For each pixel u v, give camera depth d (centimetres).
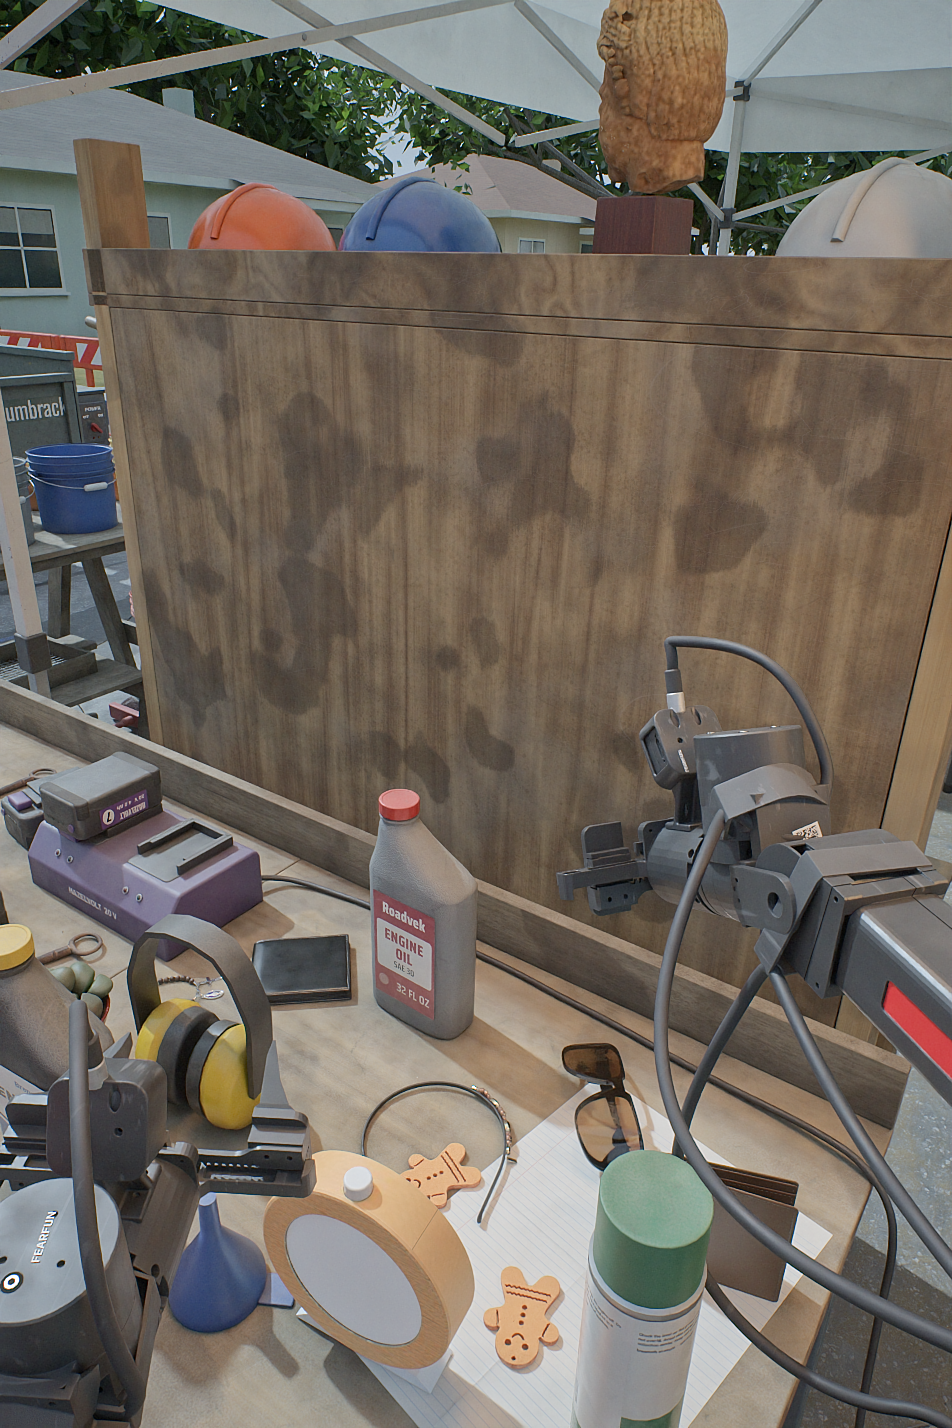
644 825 64.2
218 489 143.9
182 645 161.9
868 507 91.9
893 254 88.7
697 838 59.9
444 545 122.8
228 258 127.8
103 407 562.3
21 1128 52.0
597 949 101.2
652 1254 50.7
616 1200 53.0
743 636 103.5
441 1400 66.1
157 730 174.7
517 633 120.8
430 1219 62.1
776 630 101.2
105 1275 36.4
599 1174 82.9
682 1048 96.6
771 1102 90.5
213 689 161.0
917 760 97.1
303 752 152.8
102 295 144.6
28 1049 70.4
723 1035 52.7
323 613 139.7
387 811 91.2
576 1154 84.7
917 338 84.9
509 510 115.4
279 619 145.7
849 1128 42.9
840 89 331.8
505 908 107.1
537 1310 71.4
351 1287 64.9
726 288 92.7
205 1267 69.9
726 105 346.5
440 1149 84.9
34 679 173.8
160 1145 45.5
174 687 167.2
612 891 64.3
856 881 47.2
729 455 97.9
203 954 78.9
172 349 139.7
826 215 92.2
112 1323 36.5
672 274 95.2
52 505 292.0
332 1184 62.7
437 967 93.0
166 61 163.9
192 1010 86.6
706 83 104.1
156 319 139.6
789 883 48.2
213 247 135.4
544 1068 93.8
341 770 148.9
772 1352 53.4
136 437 150.9
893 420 88.1
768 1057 93.0
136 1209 46.3
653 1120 88.3
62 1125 43.9
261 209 135.7
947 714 94.0
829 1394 51.5
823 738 56.1
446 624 127.0
